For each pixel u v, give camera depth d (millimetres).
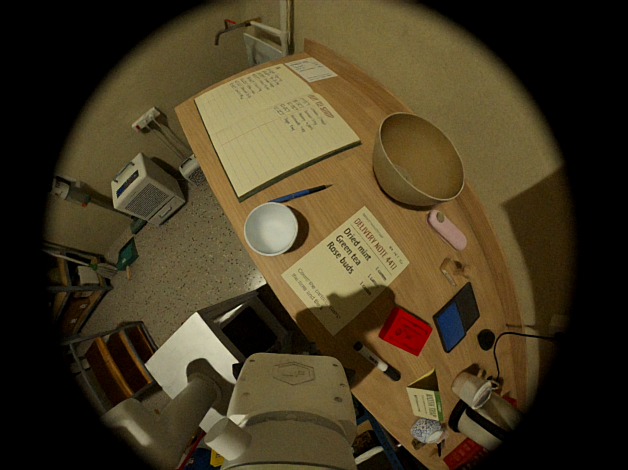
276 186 339
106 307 1067
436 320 313
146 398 988
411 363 313
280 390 110
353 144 358
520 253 255
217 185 332
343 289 323
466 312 332
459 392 273
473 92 175
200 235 1227
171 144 944
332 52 341
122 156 699
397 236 343
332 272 325
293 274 320
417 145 309
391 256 336
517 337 302
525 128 129
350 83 394
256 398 98
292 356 172
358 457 488
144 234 1191
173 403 268
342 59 340
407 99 313
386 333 291
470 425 225
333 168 351
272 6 290
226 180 334
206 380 409
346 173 351
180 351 423
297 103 350
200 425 388
